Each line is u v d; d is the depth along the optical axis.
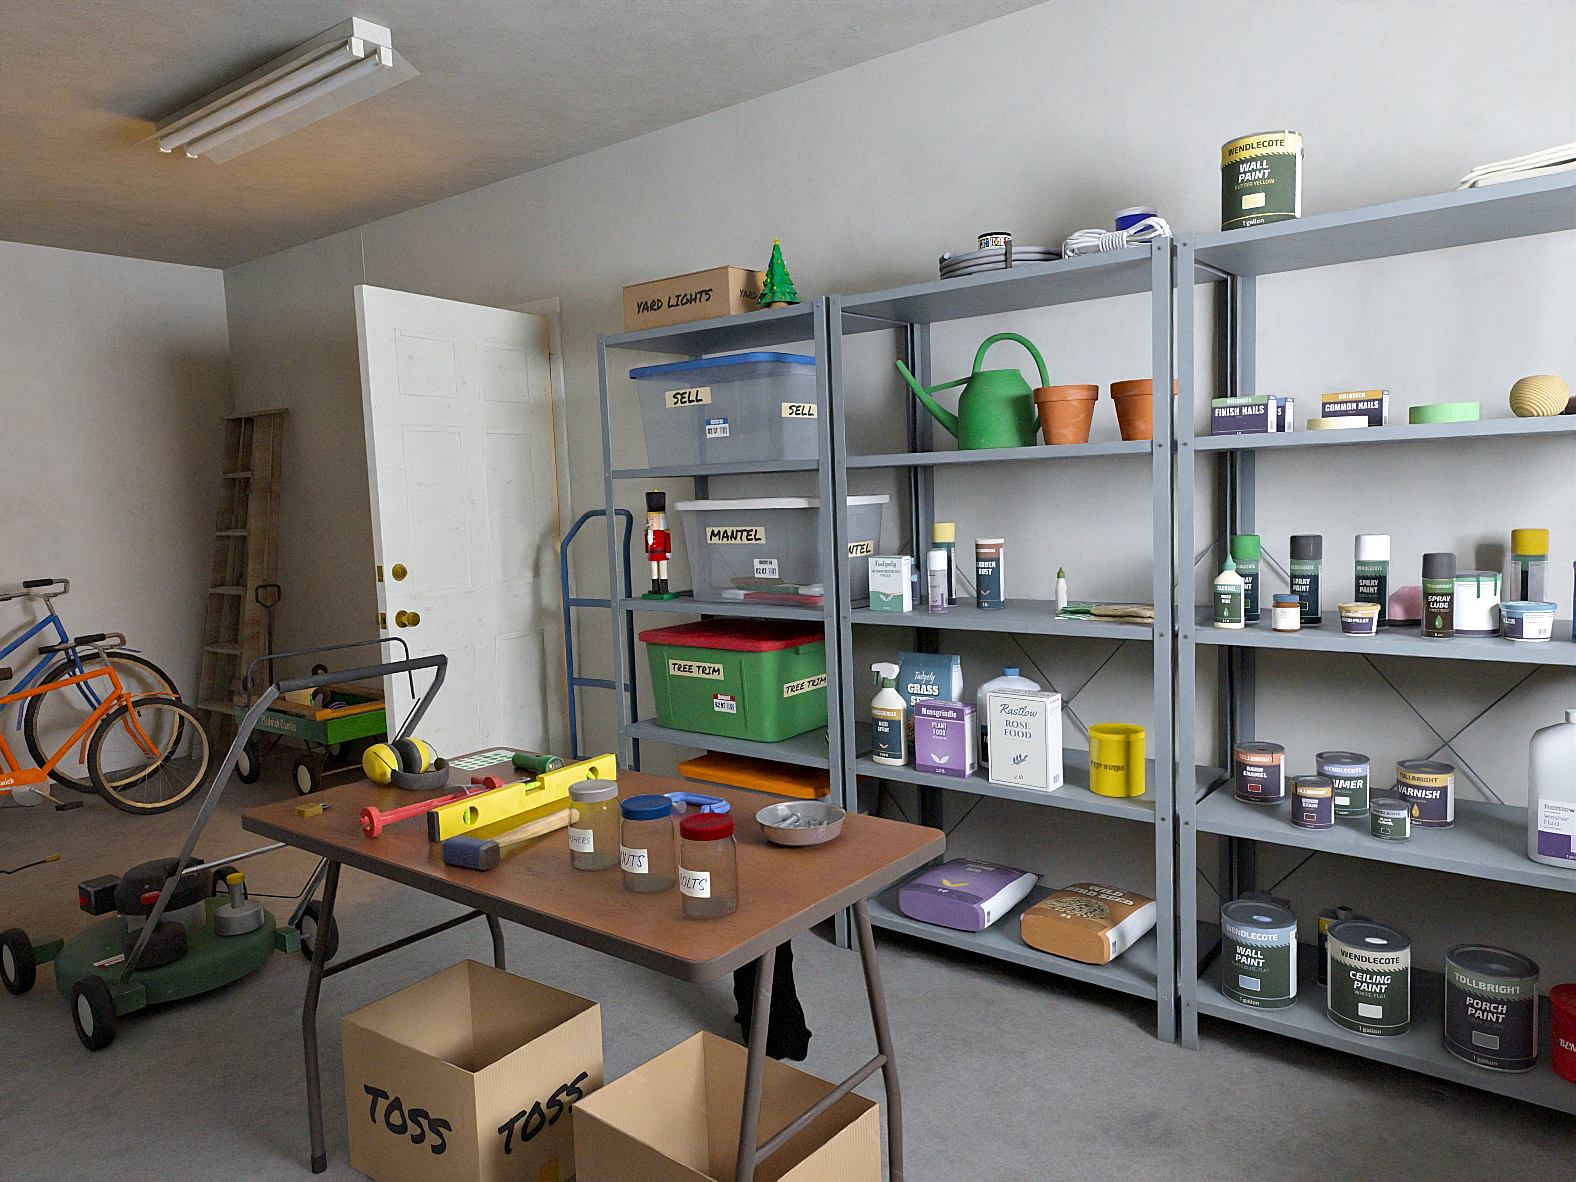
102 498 5.534
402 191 4.560
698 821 1.504
